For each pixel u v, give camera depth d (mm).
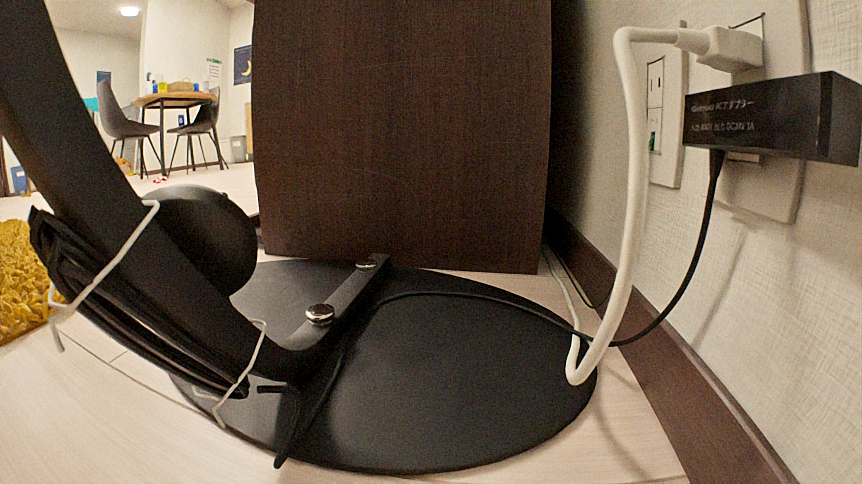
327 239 443
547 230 579
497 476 140
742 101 85
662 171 193
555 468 141
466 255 415
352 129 394
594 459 143
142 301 82
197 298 107
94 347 197
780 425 73
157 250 88
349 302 275
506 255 406
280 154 419
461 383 206
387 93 374
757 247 107
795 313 80
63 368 159
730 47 92
